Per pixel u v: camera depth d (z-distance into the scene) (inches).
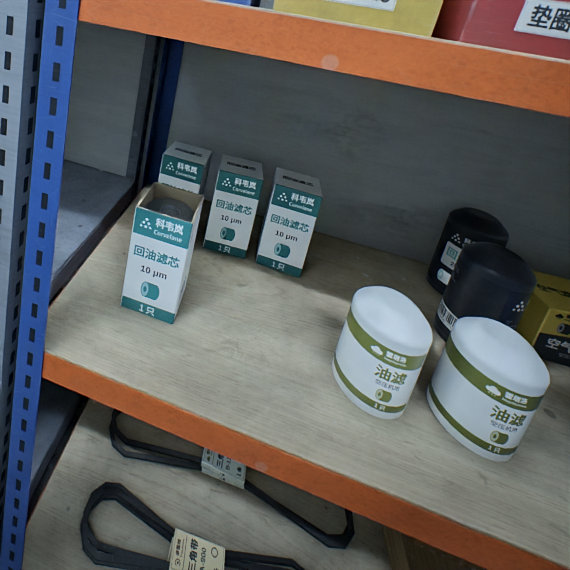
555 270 29.52
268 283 25.73
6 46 15.39
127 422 31.97
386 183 31.54
